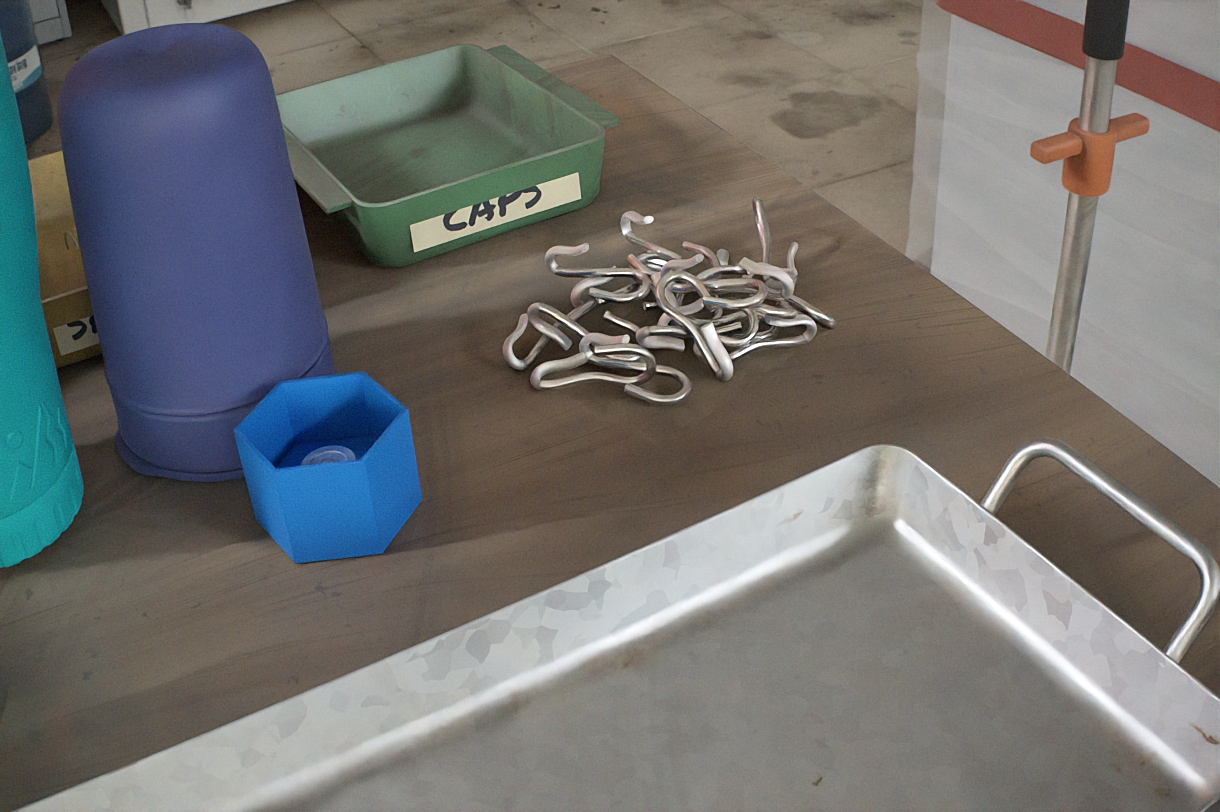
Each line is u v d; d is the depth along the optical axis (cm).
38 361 45.2
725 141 72.1
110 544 48.4
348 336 58.6
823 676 41.9
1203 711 36.8
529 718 41.0
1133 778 37.8
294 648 44.1
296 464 49.4
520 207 63.9
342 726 39.2
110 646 44.2
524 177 63.2
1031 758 38.8
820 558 46.0
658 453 51.5
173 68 44.3
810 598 44.6
